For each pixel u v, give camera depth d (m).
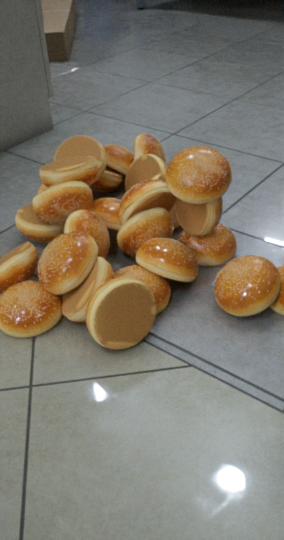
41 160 1.336
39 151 1.380
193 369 0.757
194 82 1.794
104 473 0.630
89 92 1.745
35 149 1.391
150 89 1.750
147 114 1.569
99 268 0.800
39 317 0.809
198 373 0.751
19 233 1.063
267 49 2.095
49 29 2.035
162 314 0.854
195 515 0.585
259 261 0.830
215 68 1.914
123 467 0.636
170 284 0.916
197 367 0.762
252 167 1.267
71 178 0.938
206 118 1.528
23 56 1.336
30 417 0.701
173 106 1.615
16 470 0.637
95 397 0.722
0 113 1.340
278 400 0.708
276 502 0.594
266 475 0.621
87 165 0.948
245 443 0.657
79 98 1.701
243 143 1.380
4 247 1.025
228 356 0.776
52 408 0.710
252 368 0.755
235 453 0.646
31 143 1.424
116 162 1.152
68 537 0.570
